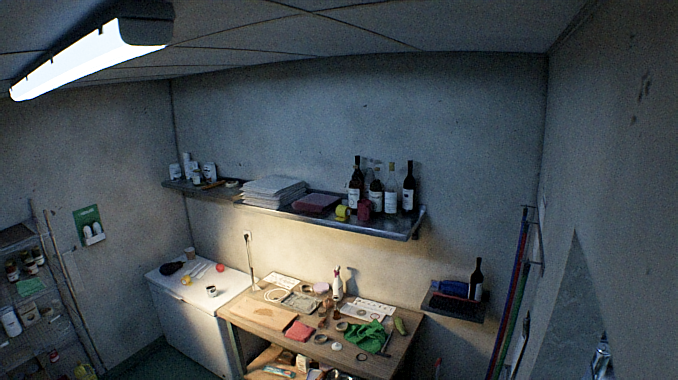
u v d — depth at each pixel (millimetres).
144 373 2595
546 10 632
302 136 2254
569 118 837
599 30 496
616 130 417
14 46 571
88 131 2200
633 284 292
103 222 2403
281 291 2483
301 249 2549
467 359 2103
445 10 743
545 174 1339
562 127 959
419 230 2027
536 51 1364
